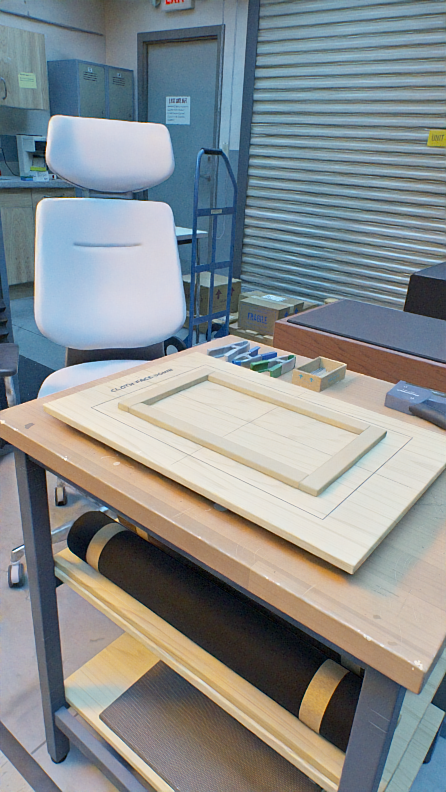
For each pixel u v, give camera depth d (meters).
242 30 4.055
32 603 0.988
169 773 0.971
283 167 4.110
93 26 4.773
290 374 1.058
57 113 4.626
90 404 0.803
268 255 4.413
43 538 0.925
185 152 4.761
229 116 4.332
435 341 1.237
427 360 1.132
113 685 1.135
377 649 0.484
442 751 1.233
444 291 1.600
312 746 0.691
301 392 0.890
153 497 0.661
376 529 0.571
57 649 1.039
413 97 3.413
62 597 1.583
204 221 4.847
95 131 1.524
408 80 3.409
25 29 4.335
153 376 0.914
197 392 0.865
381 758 0.552
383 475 0.670
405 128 3.500
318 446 0.727
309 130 3.904
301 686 0.705
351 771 0.581
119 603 0.887
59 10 4.500
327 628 0.515
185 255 5.101
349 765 0.580
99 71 4.500
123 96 4.751
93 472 0.703
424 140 3.449
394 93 3.484
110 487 0.680
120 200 1.627
